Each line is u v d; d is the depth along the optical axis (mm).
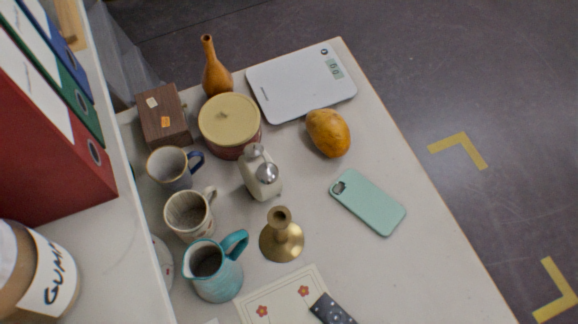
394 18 2292
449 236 848
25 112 306
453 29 2255
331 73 1001
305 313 789
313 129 894
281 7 2335
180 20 2304
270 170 777
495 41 2217
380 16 2299
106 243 439
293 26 2274
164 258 825
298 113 955
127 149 942
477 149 1945
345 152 897
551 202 1830
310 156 929
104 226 447
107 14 1198
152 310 410
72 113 399
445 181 1879
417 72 2135
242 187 899
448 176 1889
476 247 1751
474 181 1877
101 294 417
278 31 2261
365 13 2309
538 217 1802
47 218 439
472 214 1812
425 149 1948
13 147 332
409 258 831
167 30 2275
